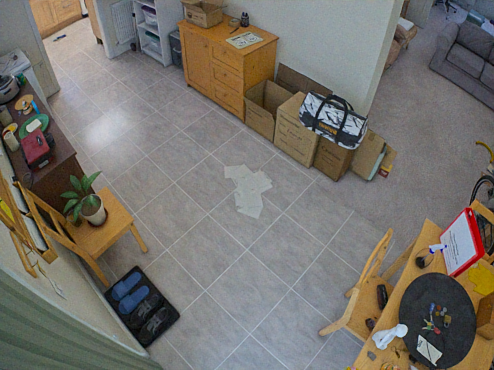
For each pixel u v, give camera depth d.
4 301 0.455
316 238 2.422
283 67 2.911
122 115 3.219
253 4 2.687
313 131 2.472
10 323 0.431
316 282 2.209
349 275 2.239
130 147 2.943
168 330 1.974
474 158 3.005
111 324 1.595
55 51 4.182
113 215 1.977
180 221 2.484
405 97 3.565
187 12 2.785
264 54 2.728
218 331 1.988
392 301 1.389
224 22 2.863
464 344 1.170
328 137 2.414
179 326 1.995
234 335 1.975
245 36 2.681
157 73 3.679
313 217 2.534
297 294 2.155
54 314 0.712
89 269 2.197
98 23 3.547
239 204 2.592
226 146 2.967
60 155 1.791
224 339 1.957
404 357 1.219
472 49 3.696
